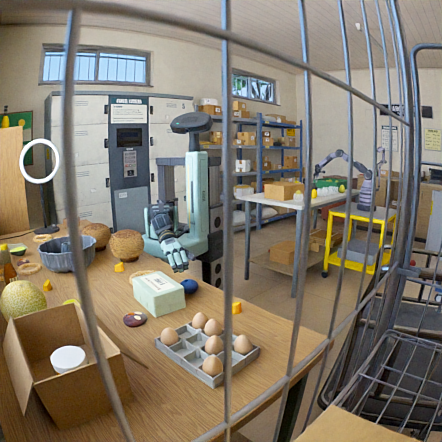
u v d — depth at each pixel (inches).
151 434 15.27
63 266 39.22
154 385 20.31
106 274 41.43
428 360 41.79
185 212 141.22
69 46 3.66
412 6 71.88
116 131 110.17
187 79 149.04
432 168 143.50
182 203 139.14
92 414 15.72
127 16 4.23
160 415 17.15
